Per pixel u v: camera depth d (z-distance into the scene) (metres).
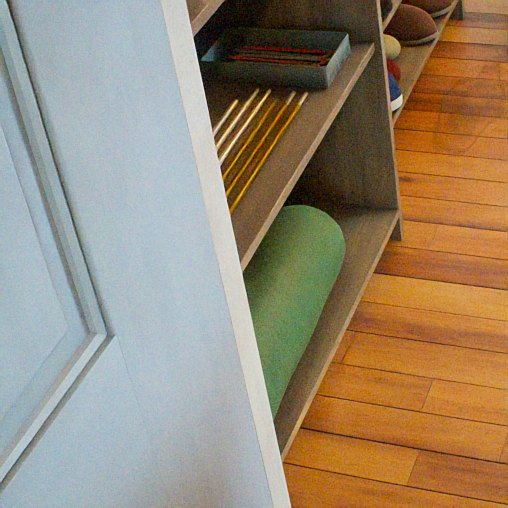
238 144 1.788
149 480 0.937
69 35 0.746
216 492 1.062
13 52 0.702
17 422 0.775
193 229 0.948
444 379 1.938
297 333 1.824
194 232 0.950
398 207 2.200
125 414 0.886
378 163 2.150
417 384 1.939
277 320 1.803
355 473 1.806
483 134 2.498
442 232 2.251
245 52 2.006
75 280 0.815
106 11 0.782
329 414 1.916
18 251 0.742
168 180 0.898
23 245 0.746
